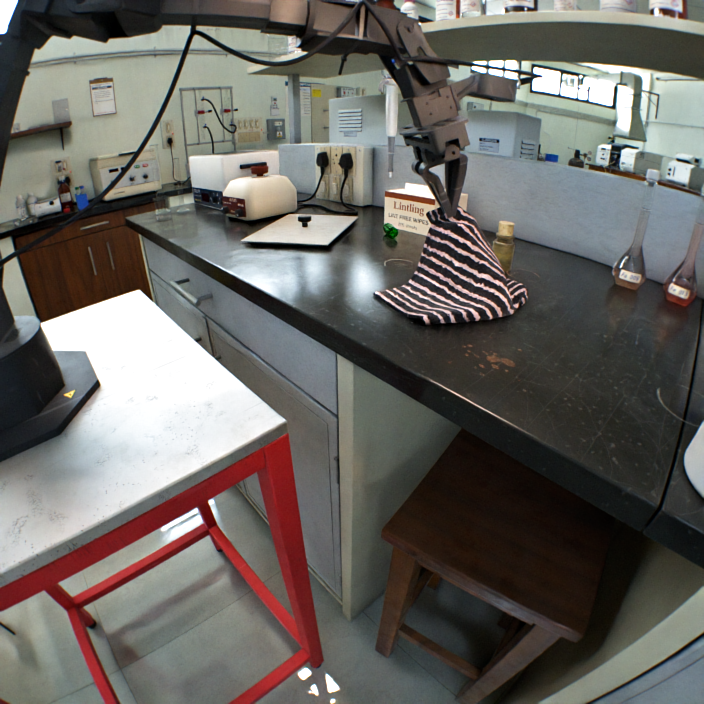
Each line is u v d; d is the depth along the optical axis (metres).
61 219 1.749
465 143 0.338
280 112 2.889
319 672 0.751
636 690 0.267
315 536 0.799
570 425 0.272
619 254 0.599
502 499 0.535
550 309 0.452
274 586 0.951
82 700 0.604
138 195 2.081
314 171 1.145
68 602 0.705
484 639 0.803
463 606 0.889
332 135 1.352
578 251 0.658
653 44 0.406
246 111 2.700
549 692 0.393
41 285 1.828
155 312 0.564
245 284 0.534
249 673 0.740
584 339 0.387
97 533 0.250
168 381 0.409
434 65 0.340
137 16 0.230
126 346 0.475
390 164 0.816
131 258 2.150
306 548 0.886
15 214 1.914
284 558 0.464
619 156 4.525
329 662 0.774
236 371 0.787
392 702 0.685
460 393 0.311
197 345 0.477
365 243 0.688
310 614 0.581
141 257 2.191
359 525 0.644
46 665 0.655
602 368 0.338
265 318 0.598
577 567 0.425
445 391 0.317
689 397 0.294
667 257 0.533
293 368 0.584
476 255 0.433
